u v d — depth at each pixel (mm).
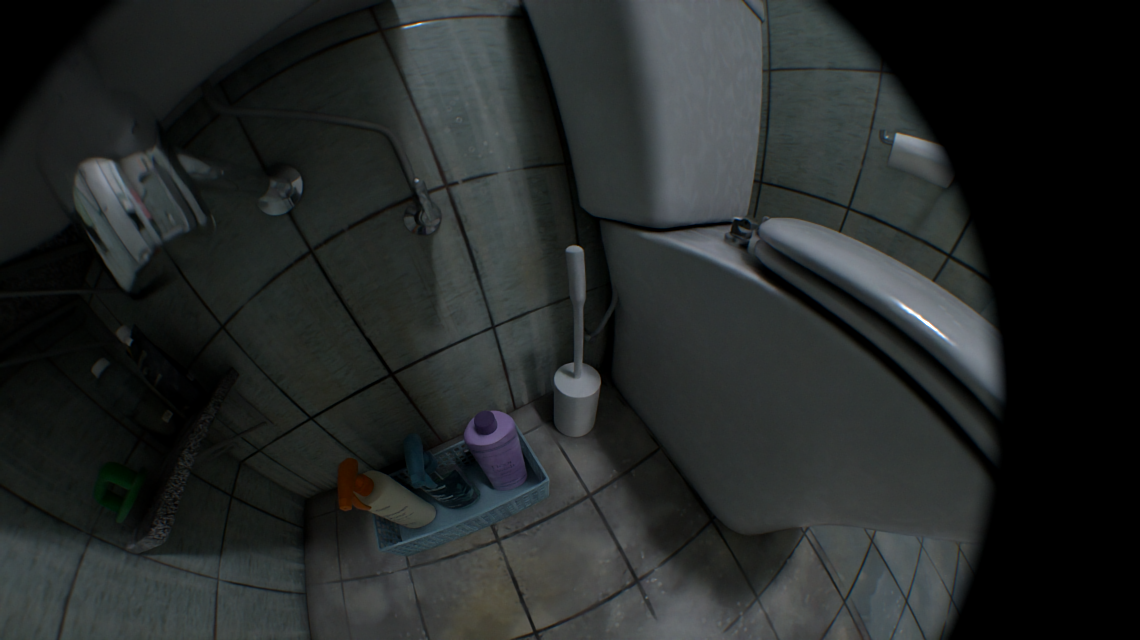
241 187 88
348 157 169
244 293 228
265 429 395
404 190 223
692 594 206
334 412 431
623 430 465
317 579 429
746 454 177
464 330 402
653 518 328
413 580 396
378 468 596
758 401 137
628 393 473
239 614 213
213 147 80
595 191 209
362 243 256
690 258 146
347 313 317
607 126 120
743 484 189
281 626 276
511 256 330
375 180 202
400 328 364
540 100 151
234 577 256
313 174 168
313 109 107
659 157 109
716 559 219
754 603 126
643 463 402
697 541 259
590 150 165
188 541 203
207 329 227
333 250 248
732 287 116
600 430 486
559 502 422
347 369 380
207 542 242
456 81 123
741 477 192
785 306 71
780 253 65
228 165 63
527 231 304
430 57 92
